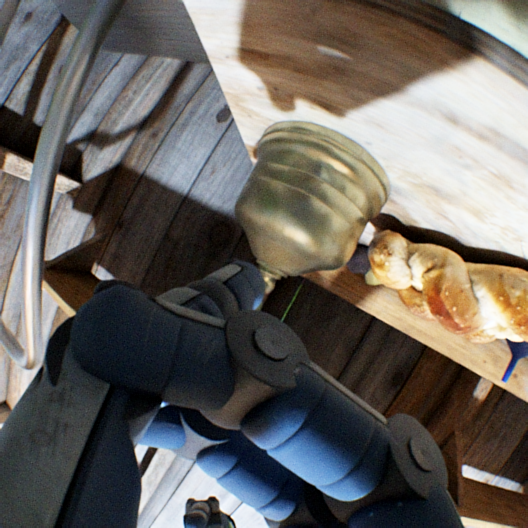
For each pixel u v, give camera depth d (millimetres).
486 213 126
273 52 106
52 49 363
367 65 87
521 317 125
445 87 73
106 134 610
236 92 159
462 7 60
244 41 105
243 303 69
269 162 174
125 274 664
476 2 58
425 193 155
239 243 616
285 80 125
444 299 171
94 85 530
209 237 630
